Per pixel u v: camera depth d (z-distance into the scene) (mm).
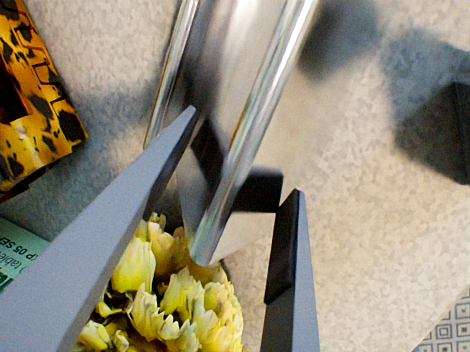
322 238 122
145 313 90
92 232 53
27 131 107
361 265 120
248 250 132
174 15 112
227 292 112
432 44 93
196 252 79
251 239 99
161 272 111
